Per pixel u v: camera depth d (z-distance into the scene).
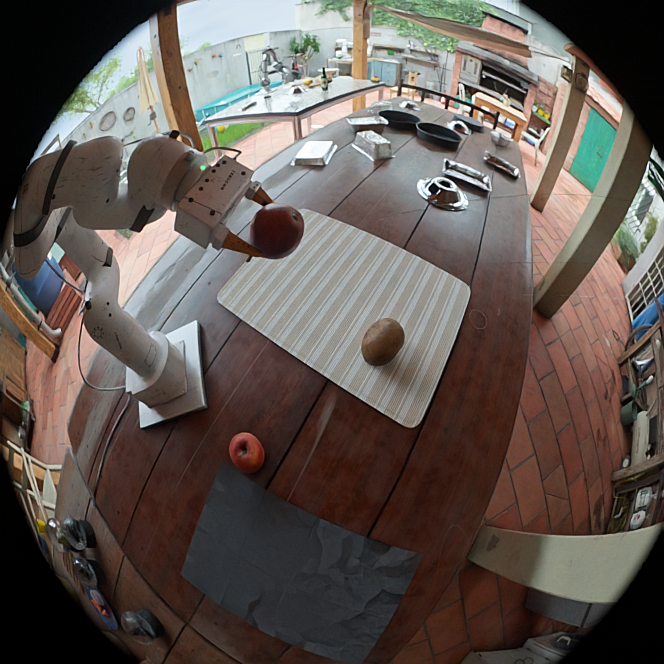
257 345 0.543
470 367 0.520
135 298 0.615
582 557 0.281
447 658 0.596
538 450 1.137
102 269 0.279
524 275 0.642
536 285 1.654
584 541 0.317
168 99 0.762
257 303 0.583
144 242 1.936
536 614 0.609
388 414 0.477
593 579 0.175
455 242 0.683
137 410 0.470
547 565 0.408
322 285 0.602
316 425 0.474
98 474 0.375
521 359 0.526
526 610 0.658
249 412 0.482
